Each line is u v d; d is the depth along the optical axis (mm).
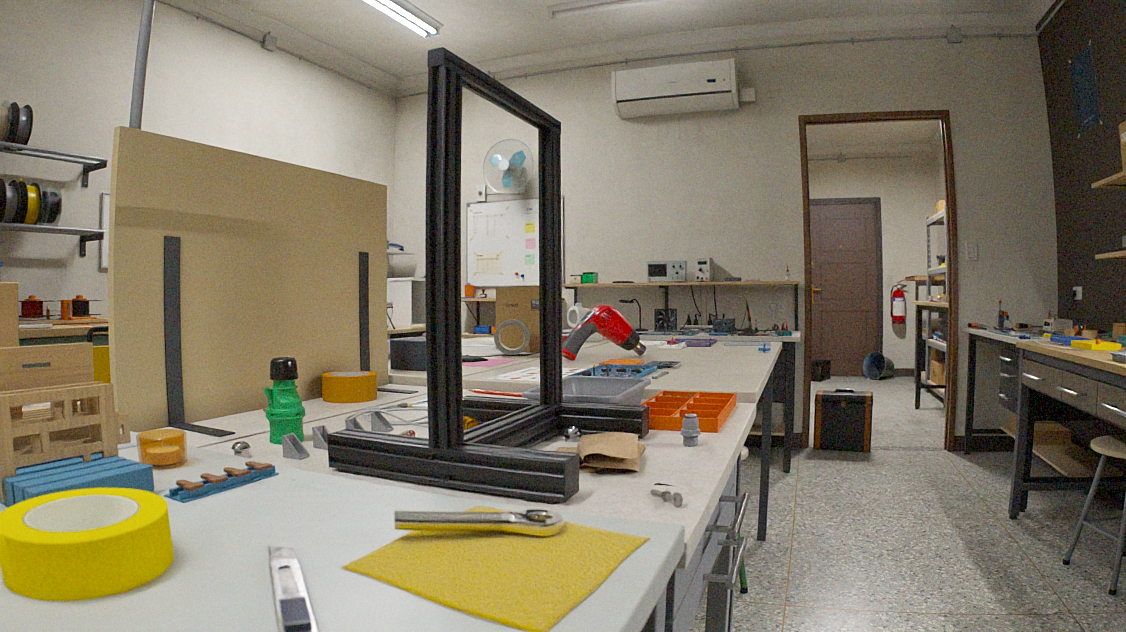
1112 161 2376
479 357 1771
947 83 3378
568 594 359
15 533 298
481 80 724
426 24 3728
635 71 3933
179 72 3005
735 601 1829
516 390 1334
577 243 4312
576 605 348
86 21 2456
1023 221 3227
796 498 2801
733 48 3867
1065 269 3027
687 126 4014
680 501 573
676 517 550
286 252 1141
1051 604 1512
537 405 915
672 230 4063
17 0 2114
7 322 787
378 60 4382
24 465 447
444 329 643
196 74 3112
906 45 3464
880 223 6827
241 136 3450
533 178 4431
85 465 492
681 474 690
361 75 4466
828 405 3648
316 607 333
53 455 475
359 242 1343
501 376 1428
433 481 645
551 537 455
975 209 3341
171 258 899
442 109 637
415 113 4809
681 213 4039
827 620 1651
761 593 1869
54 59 2328
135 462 518
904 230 6735
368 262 1367
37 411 671
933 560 1965
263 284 1087
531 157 4435
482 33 3982
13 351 479
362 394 1180
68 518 370
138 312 845
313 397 1205
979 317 3342
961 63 3337
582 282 4153
